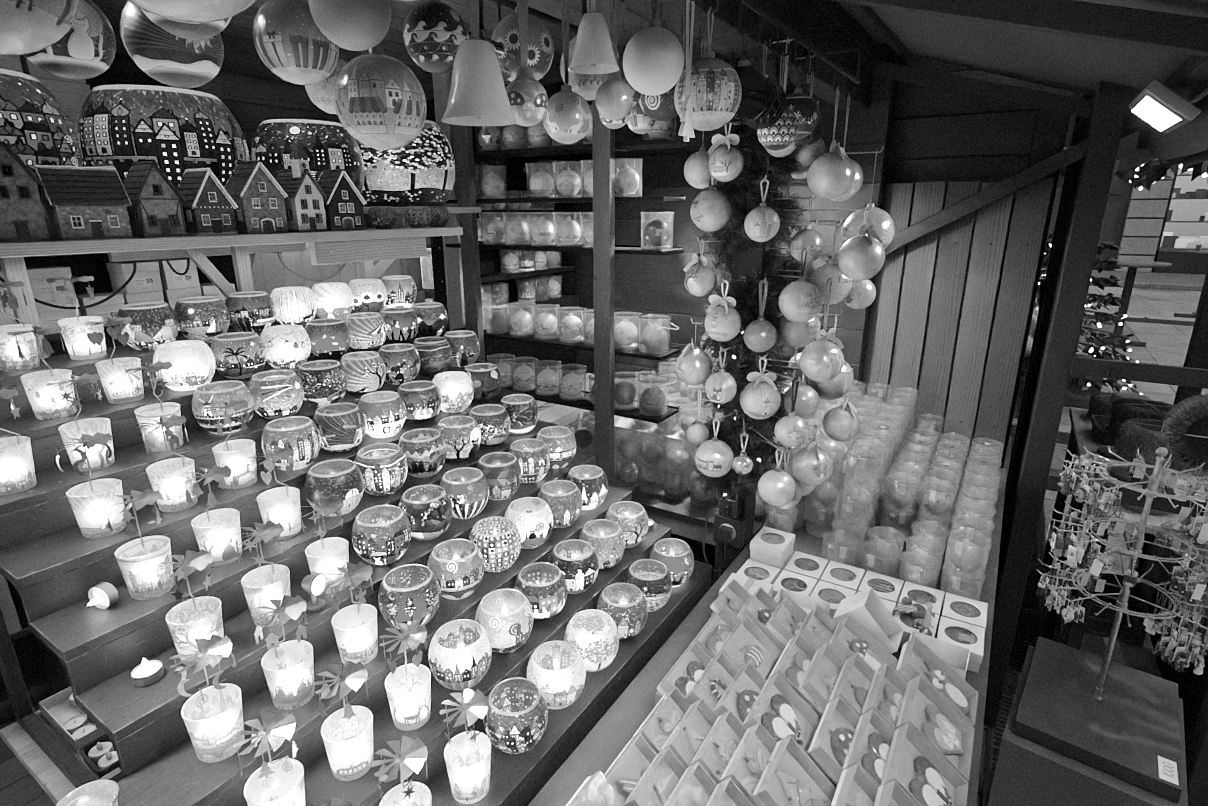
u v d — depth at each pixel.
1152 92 1.195
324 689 0.897
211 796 0.839
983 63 2.003
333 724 0.960
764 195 1.441
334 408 1.438
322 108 0.722
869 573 1.571
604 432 2.066
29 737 1.300
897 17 1.695
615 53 0.664
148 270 2.320
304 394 1.449
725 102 0.825
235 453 1.190
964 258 2.263
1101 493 1.463
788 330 1.564
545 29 0.790
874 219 1.455
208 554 0.961
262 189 1.342
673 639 1.403
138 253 1.487
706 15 1.150
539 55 0.787
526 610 1.198
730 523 1.764
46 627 0.932
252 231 1.338
